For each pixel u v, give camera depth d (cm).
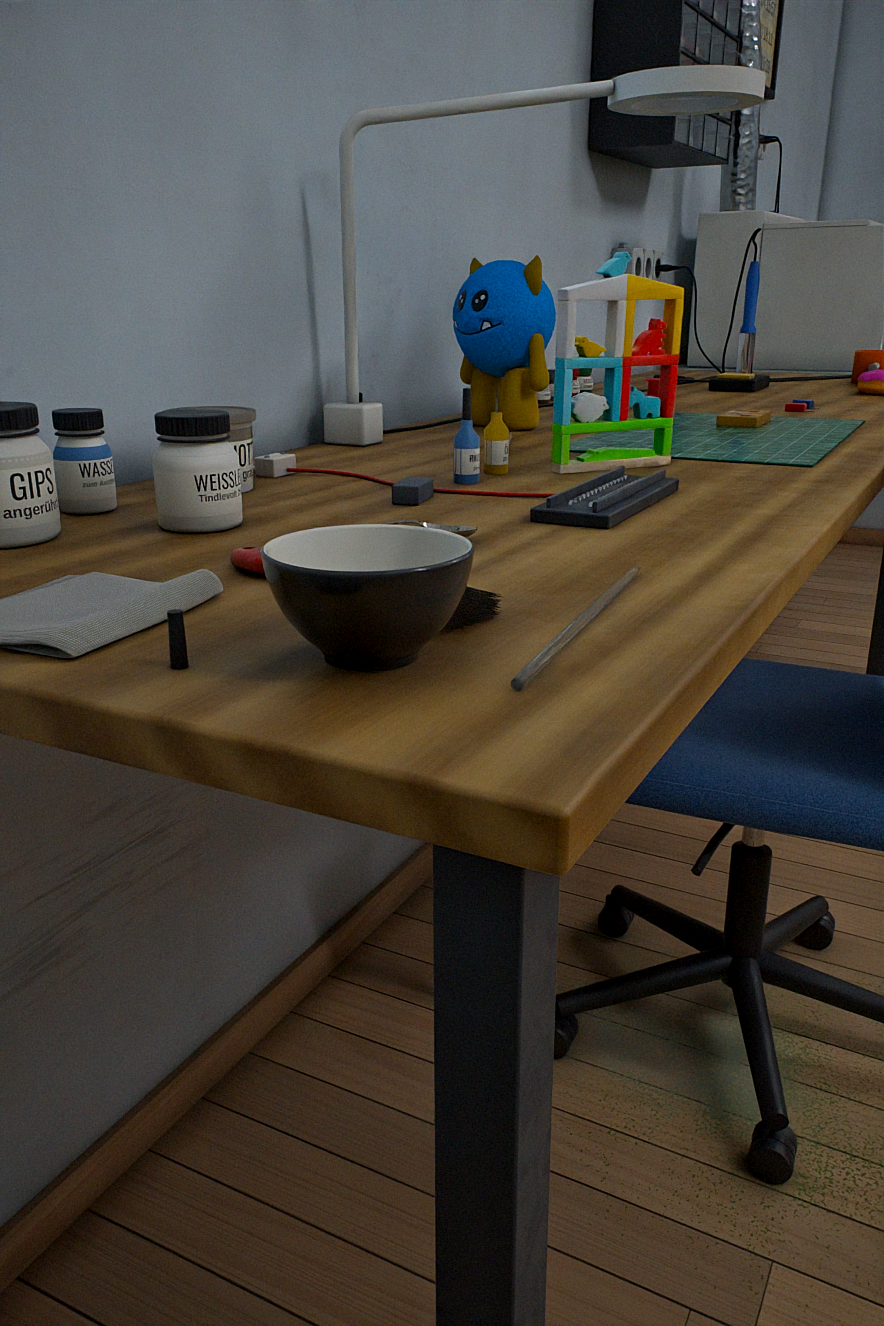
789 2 313.6
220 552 80.1
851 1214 119.5
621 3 191.2
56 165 96.8
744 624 64.3
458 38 154.5
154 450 112.7
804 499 99.2
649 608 65.9
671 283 258.8
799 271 241.4
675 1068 140.9
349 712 49.9
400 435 143.3
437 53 150.1
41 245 96.6
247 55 116.5
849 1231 117.4
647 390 192.0
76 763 109.7
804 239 239.1
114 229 103.7
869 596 353.8
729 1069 140.8
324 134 130.3
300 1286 111.0
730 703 136.9
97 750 51.8
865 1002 139.4
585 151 200.8
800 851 194.7
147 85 104.8
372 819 44.9
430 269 157.3
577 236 203.6
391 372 152.0
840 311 239.9
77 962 114.4
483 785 42.5
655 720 49.7
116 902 118.3
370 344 146.1
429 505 97.3
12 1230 110.8
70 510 92.9
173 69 107.4
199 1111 134.0
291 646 59.1
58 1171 117.1
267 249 124.1
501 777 43.2
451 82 154.6
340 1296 109.9
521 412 145.7
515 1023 48.5
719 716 133.0
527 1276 55.2
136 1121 125.6
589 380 196.4
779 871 188.1
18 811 104.0
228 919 137.4
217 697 51.7
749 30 234.0
